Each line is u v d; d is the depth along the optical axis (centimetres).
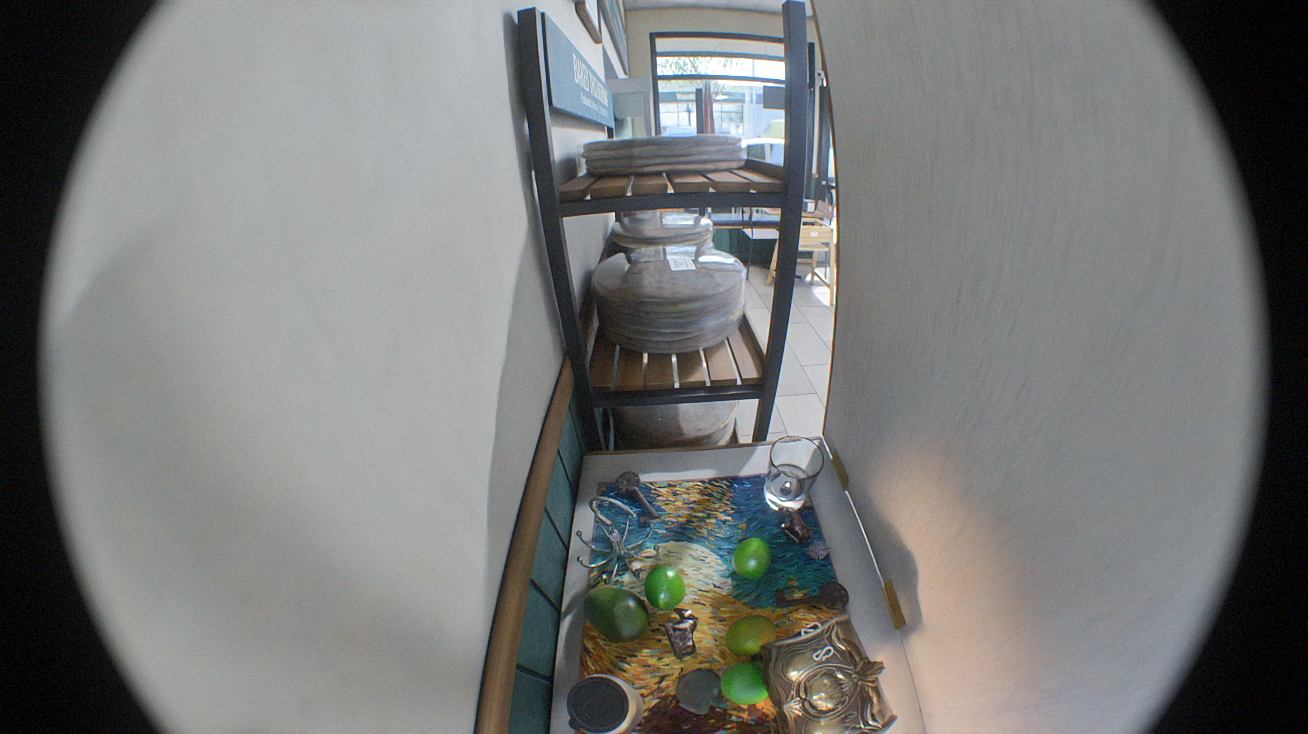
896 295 31.1
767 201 44.0
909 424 32.1
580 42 67.6
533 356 43.4
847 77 26.1
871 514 43.1
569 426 57.6
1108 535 7.1
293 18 5.2
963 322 21.5
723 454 62.4
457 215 25.0
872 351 38.8
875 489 41.6
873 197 30.4
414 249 19.7
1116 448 7.6
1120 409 7.5
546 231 45.6
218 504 5.7
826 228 275.0
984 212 16.3
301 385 10.9
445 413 23.4
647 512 53.4
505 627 24.7
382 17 10.9
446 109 20.9
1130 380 6.8
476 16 21.3
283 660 5.8
